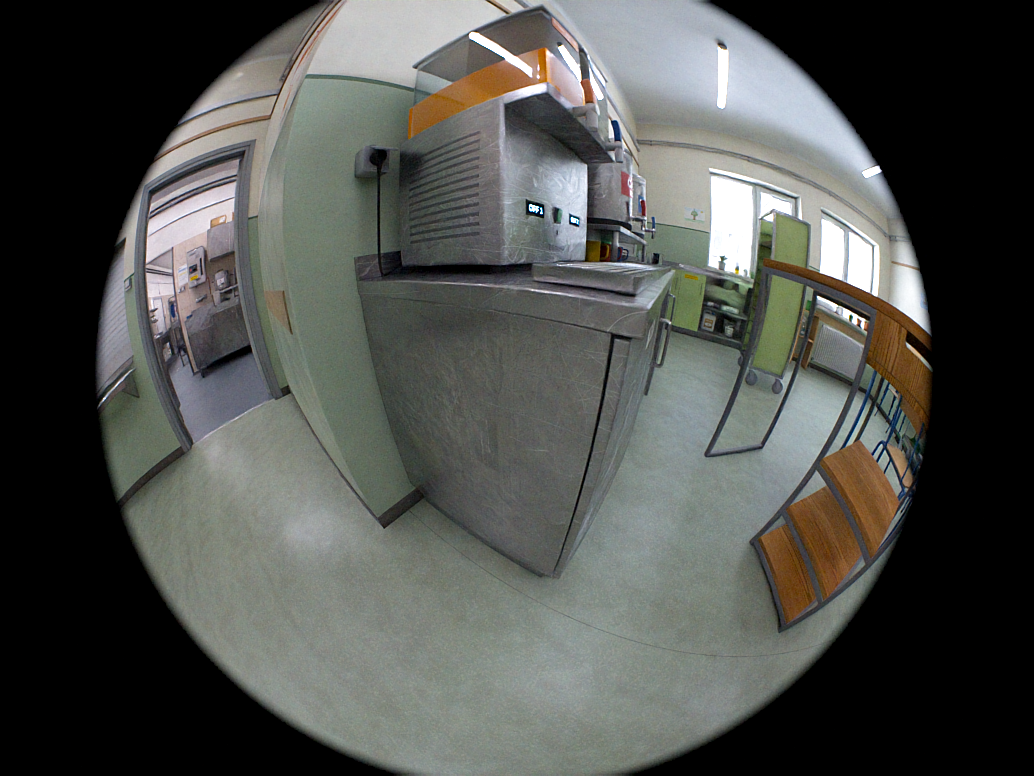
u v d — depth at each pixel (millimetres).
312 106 225
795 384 1661
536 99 255
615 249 763
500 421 409
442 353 431
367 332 589
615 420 305
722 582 484
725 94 827
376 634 408
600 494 517
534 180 406
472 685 311
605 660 365
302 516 727
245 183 730
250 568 410
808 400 1375
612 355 266
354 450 640
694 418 1353
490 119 299
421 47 293
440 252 477
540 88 232
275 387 1453
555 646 431
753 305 1764
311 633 319
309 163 314
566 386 313
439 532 792
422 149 396
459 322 379
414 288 407
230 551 413
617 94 1568
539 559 539
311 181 341
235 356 2392
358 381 615
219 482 685
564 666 367
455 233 438
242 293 1138
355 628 403
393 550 699
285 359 987
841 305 435
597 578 627
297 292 418
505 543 602
